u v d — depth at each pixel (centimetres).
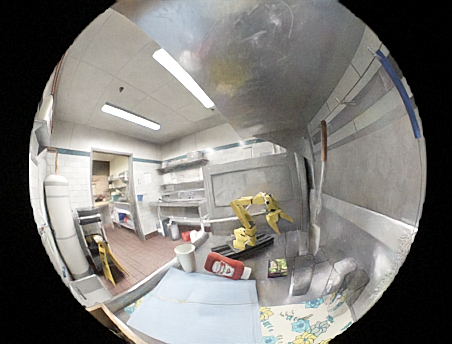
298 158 62.3
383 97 5.6
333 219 30.1
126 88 99.1
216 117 241.5
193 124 255.3
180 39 10.0
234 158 269.1
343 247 20.4
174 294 23.9
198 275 36.8
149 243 209.1
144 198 252.1
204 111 210.8
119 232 241.1
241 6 5.4
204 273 38.5
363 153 17.0
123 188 337.5
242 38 11.4
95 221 90.5
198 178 275.7
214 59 15.5
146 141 280.9
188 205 219.1
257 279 31.8
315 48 10.5
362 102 12.0
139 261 134.2
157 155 317.3
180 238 247.3
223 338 7.6
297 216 63.2
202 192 285.4
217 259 36.0
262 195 46.6
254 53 14.6
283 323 9.9
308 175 63.8
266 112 37.4
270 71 19.0
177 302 20.5
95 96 77.4
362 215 15.8
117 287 55.9
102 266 68.2
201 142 295.2
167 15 5.1
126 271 96.9
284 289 23.3
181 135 303.0
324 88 21.8
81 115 85.6
